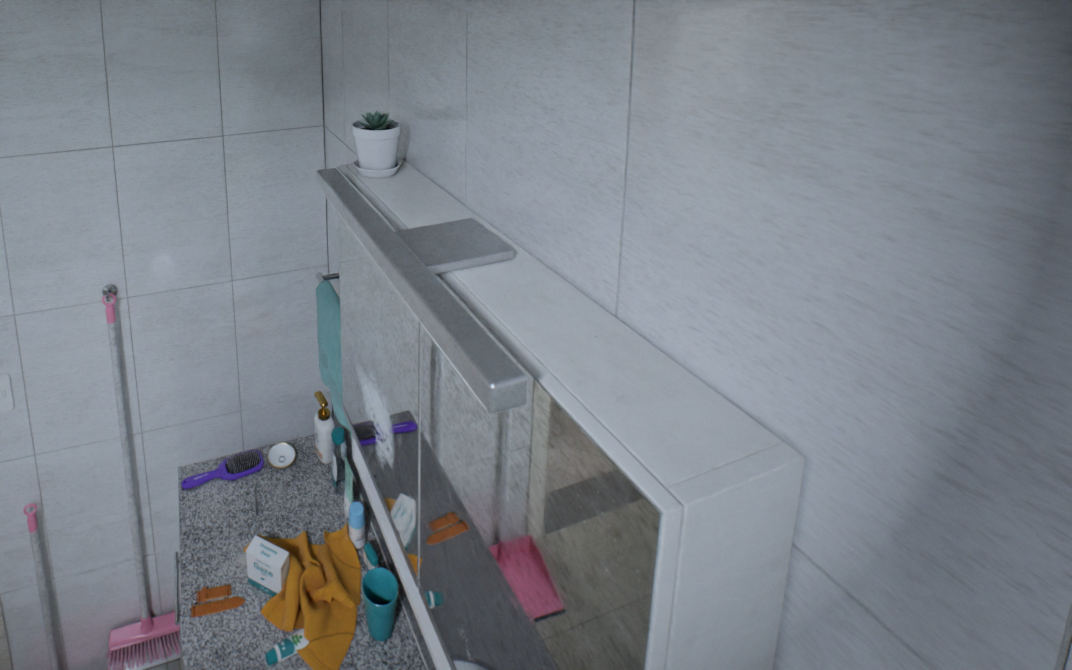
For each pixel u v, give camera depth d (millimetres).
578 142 580
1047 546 258
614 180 533
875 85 321
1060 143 250
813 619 367
